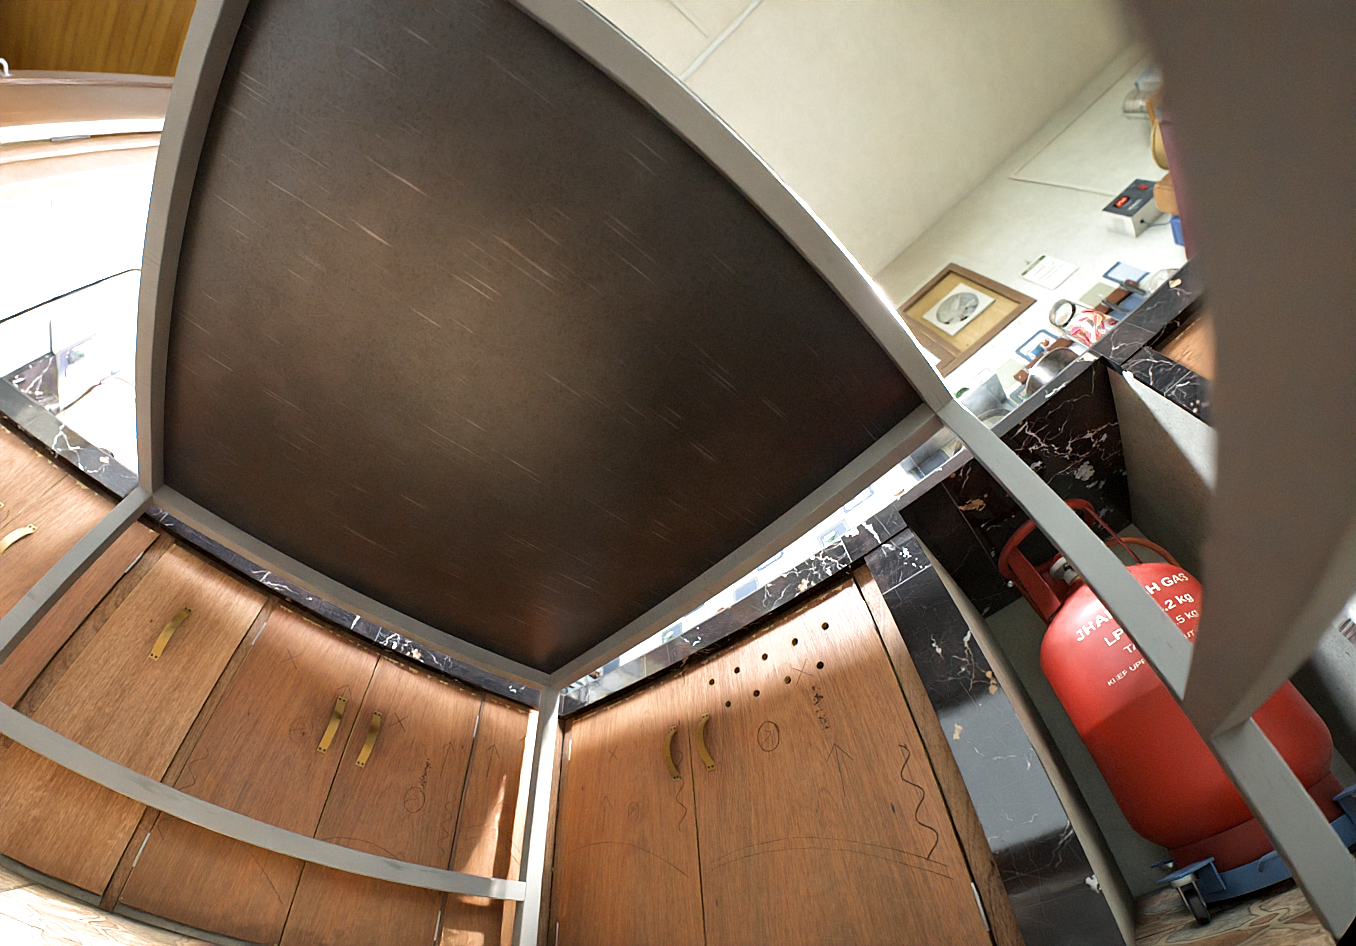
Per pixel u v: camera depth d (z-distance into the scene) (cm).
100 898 36.8
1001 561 76.3
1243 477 6.5
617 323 58.8
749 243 52.2
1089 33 141.1
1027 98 167.6
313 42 36.4
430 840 80.1
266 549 86.1
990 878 37.9
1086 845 35.2
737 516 79.9
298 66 37.8
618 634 101.2
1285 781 14.5
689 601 88.9
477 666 107.3
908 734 57.3
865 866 49.5
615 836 85.9
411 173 46.6
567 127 44.4
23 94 52.0
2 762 36.4
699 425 68.4
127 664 60.2
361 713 89.3
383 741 88.5
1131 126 126.5
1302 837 11.9
